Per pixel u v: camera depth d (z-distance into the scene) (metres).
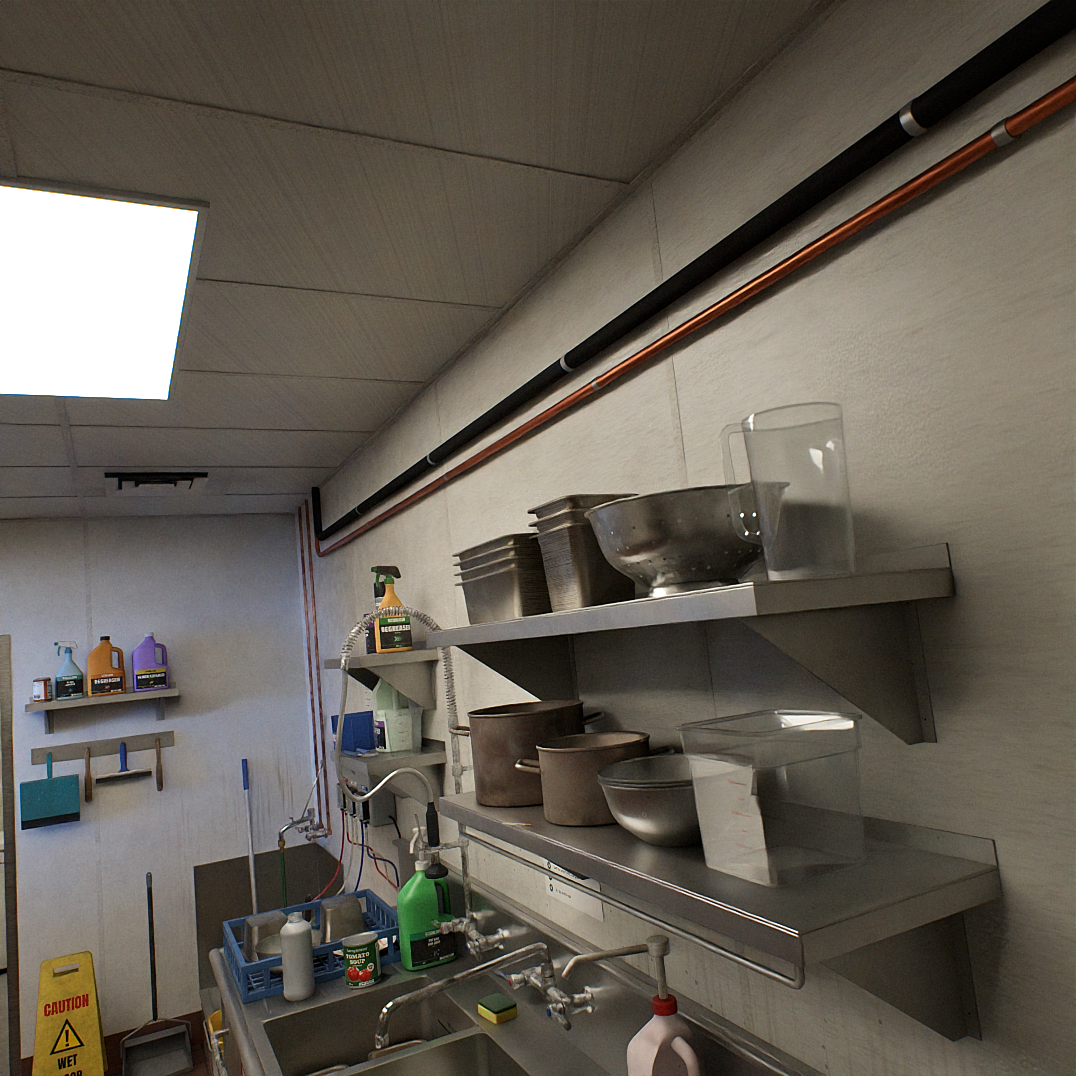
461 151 1.452
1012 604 0.976
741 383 1.379
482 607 1.776
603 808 1.409
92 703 4.032
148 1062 4.060
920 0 1.054
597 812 1.409
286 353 2.320
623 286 1.682
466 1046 2.019
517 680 1.865
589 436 1.823
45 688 4.012
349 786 3.476
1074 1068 0.931
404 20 1.137
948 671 1.054
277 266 1.806
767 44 1.258
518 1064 1.867
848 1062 1.227
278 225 1.637
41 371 2.235
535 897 2.153
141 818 4.261
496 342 2.240
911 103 1.018
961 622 1.035
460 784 2.392
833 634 1.044
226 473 3.666
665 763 1.407
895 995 1.004
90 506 4.086
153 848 4.265
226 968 2.641
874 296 1.134
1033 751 0.960
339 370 2.501
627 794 1.214
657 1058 1.410
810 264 1.235
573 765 1.426
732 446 1.405
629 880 1.143
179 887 4.292
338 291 1.960
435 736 2.795
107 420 2.758
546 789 1.471
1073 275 0.900
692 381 1.494
